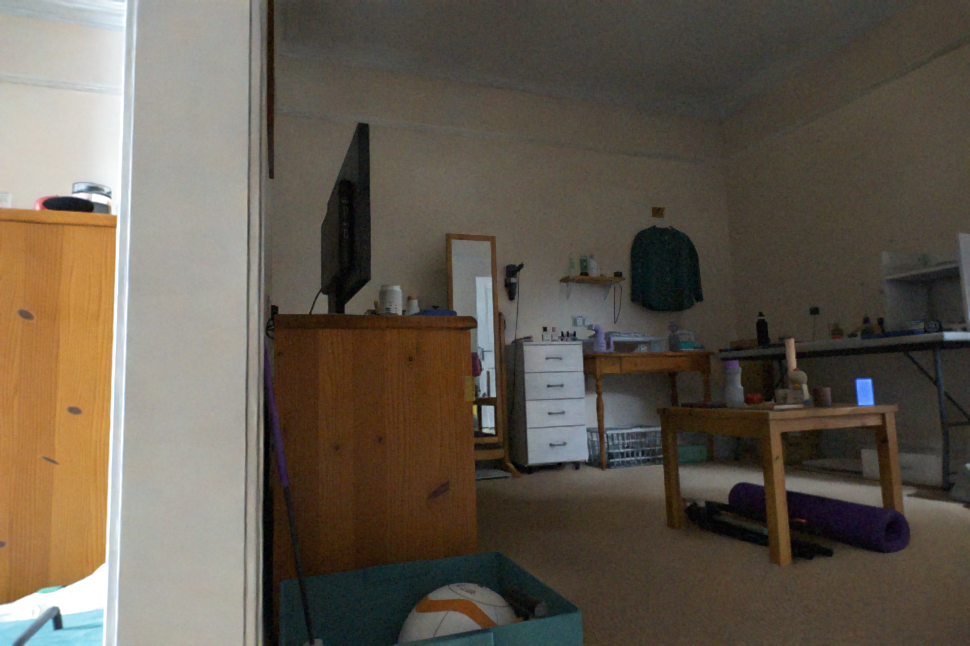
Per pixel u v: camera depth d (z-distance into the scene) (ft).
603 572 5.571
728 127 15.634
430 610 3.017
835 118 12.633
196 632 1.980
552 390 11.904
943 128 10.581
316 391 3.533
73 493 3.866
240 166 2.196
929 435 10.789
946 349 10.520
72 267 4.006
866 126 11.966
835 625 4.224
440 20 11.582
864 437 11.945
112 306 4.066
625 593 5.000
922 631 4.080
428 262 12.701
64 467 3.864
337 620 3.276
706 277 15.172
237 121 2.211
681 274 14.515
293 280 11.715
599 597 4.928
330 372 3.572
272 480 9.094
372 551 3.538
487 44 12.449
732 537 6.641
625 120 14.869
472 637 2.420
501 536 7.023
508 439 12.499
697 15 11.695
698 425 6.727
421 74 13.086
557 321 13.587
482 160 13.405
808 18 11.914
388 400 3.671
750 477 10.571
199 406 2.060
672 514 7.101
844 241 12.421
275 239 11.688
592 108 14.574
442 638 2.400
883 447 6.260
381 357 3.686
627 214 14.570
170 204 2.101
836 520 6.221
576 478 11.101
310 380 3.528
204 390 2.071
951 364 10.441
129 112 2.109
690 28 12.121
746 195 15.025
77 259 4.022
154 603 1.949
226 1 2.247
